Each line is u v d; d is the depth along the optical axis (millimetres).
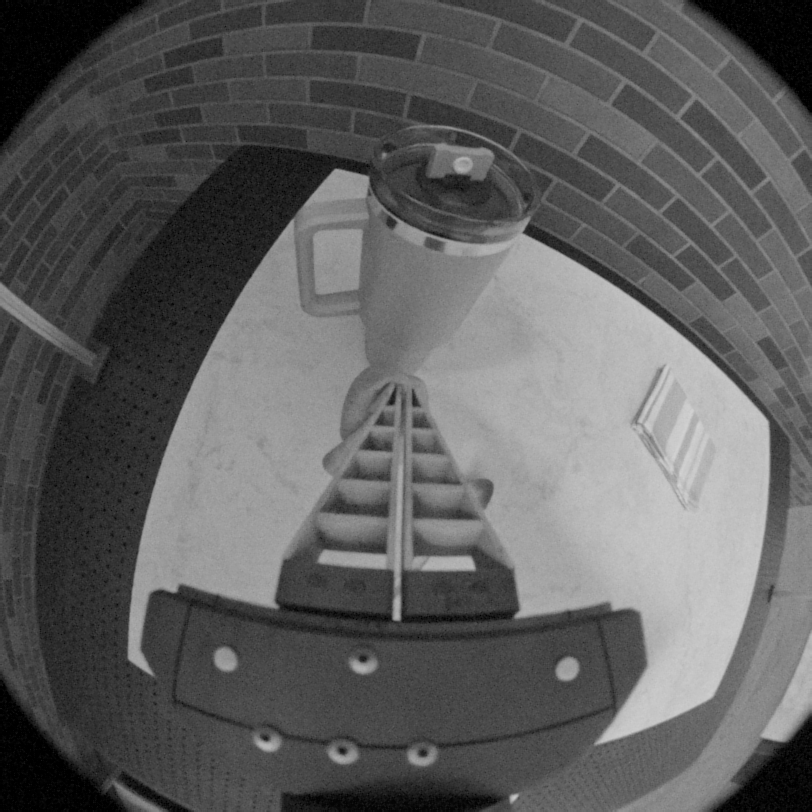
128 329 337
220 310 371
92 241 626
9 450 447
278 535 329
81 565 248
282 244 408
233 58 290
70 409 291
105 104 268
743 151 203
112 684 203
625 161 383
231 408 349
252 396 357
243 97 403
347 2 196
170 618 51
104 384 314
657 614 392
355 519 89
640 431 441
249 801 188
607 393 456
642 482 436
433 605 70
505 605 71
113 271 809
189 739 213
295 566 74
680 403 478
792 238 257
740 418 550
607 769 296
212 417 342
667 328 534
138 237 862
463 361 417
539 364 440
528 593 365
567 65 254
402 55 313
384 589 73
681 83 174
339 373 383
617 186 443
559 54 239
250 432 348
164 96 339
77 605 226
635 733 327
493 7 185
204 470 326
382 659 54
